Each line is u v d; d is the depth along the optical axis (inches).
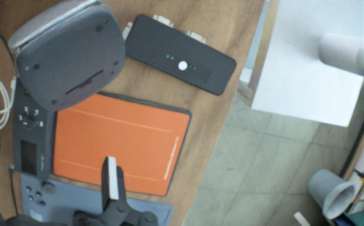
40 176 13.03
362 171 57.91
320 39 23.01
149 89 14.59
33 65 8.09
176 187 16.86
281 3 21.03
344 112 26.62
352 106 26.78
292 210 63.95
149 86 14.54
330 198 50.92
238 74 15.60
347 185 50.49
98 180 14.99
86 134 14.02
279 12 21.23
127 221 5.48
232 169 53.80
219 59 13.97
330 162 62.20
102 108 13.85
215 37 14.64
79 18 8.35
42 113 12.15
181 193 17.11
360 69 17.92
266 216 61.64
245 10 14.58
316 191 57.37
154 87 14.63
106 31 9.74
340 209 54.49
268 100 23.35
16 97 11.53
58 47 8.43
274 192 59.38
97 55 10.60
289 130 54.68
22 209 14.67
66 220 15.61
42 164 12.88
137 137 14.79
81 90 11.87
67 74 10.09
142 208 16.64
